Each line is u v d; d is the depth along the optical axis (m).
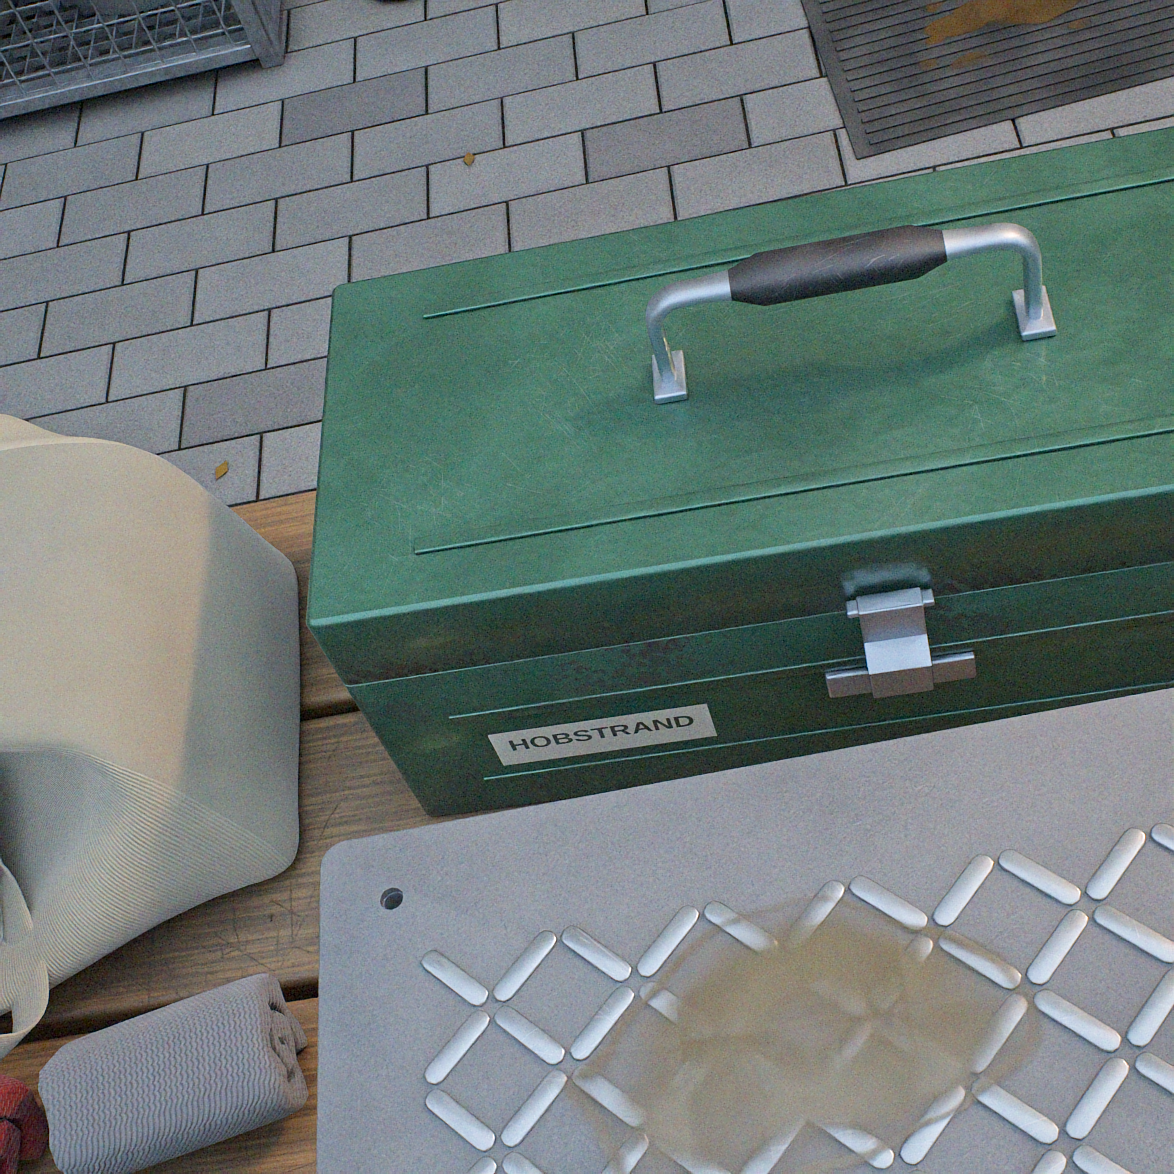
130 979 0.712
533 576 0.599
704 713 0.663
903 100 2.066
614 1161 0.442
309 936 0.705
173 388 2.073
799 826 0.487
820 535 0.582
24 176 2.375
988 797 0.479
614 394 0.640
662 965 0.471
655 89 2.190
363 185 2.205
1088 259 0.626
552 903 0.490
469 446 0.641
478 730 0.668
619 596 0.600
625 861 0.492
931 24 2.130
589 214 2.080
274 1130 0.660
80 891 0.673
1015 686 0.654
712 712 0.663
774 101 2.124
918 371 0.614
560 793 0.709
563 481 0.621
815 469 0.599
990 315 0.621
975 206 0.652
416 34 2.365
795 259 0.590
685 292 0.598
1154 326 0.602
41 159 2.389
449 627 0.612
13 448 0.744
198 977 0.705
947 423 0.598
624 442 0.625
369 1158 0.459
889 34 2.138
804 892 0.475
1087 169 0.652
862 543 0.580
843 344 0.629
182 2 2.446
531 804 0.717
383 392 0.667
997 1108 0.429
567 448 0.629
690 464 0.612
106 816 0.670
